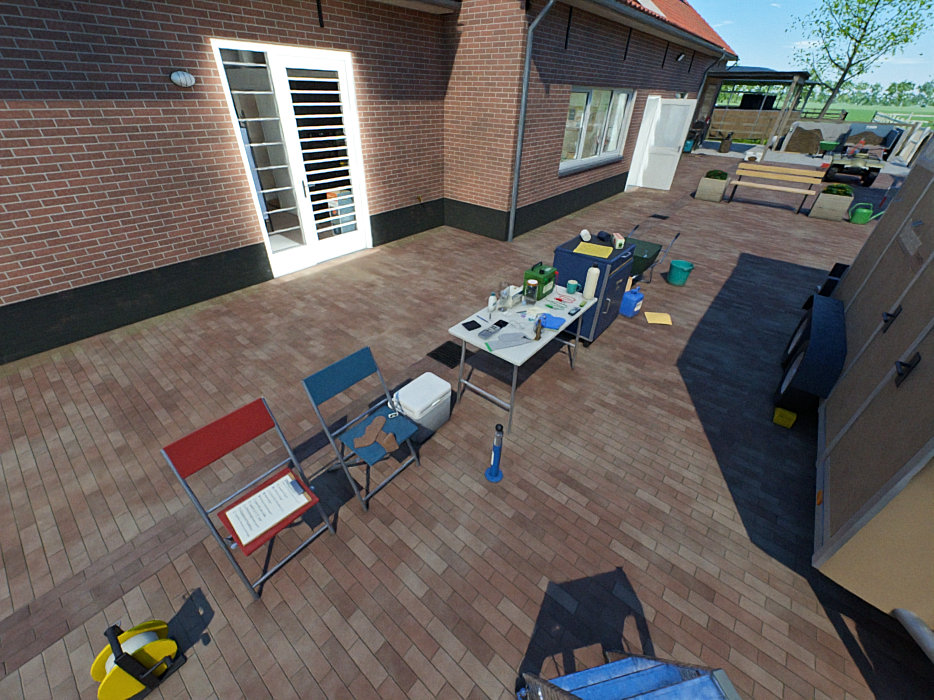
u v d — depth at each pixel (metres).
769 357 3.758
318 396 2.098
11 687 1.589
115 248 3.651
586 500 2.386
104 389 3.126
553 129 6.305
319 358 3.556
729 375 3.498
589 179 8.126
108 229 3.562
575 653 1.734
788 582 2.012
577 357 3.675
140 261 3.836
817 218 8.222
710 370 3.554
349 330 3.977
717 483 2.516
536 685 1.445
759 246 6.572
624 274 3.660
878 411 1.824
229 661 1.678
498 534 2.189
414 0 4.645
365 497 2.279
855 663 1.729
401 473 2.519
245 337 3.818
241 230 4.456
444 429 2.854
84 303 3.627
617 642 1.772
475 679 1.648
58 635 1.739
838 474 1.918
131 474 2.460
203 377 3.285
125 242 3.692
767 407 3.148
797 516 2.332
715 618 1.864
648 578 2.011
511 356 2.418
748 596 1.950
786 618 1.872
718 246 6.517
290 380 3.281
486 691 1.616
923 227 2.380
